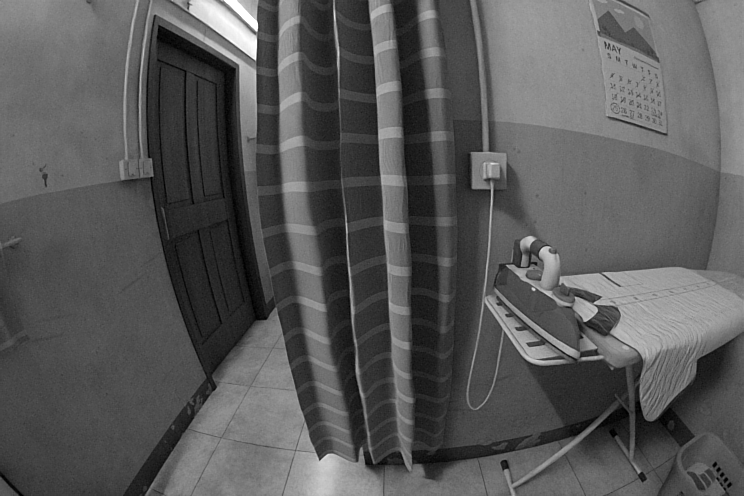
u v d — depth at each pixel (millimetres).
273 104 510
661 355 289
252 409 1229
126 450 625
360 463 952
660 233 604
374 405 720
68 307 529
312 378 715
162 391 937
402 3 441
